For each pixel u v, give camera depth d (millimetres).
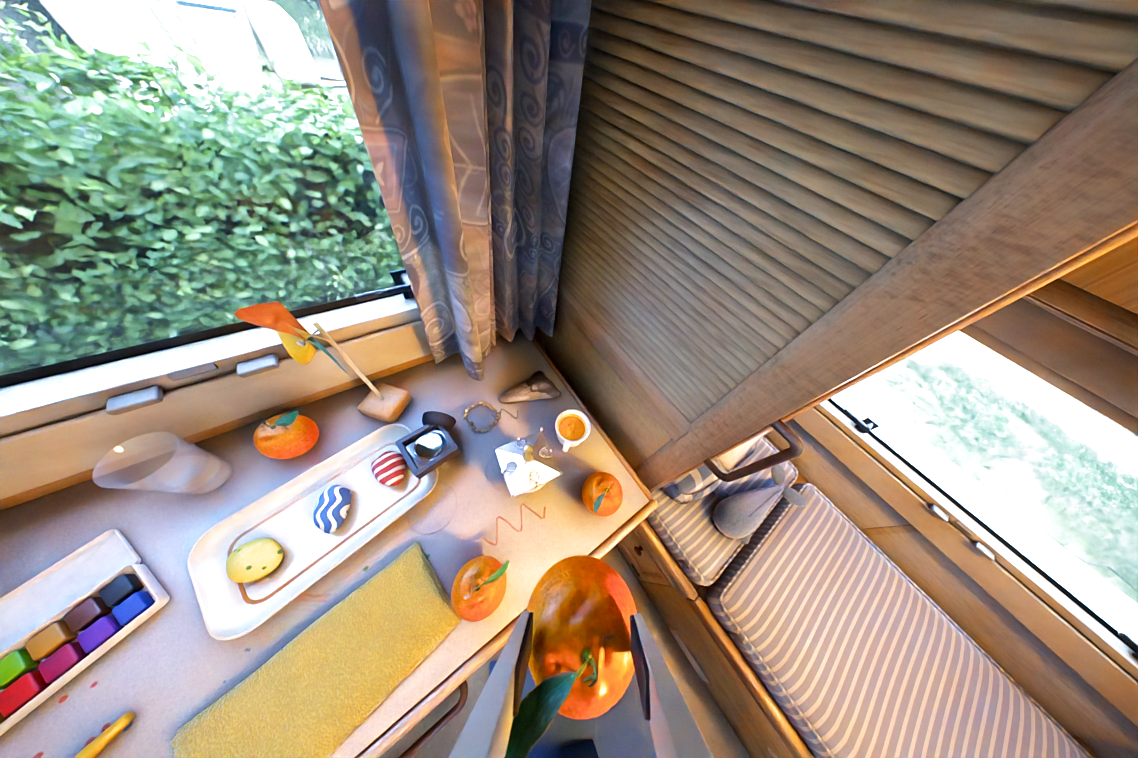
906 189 157
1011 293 167
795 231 207
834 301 204
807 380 230
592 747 778
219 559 340
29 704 257
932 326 164
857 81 155
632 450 548
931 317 162
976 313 180
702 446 367
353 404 484
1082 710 700
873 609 729
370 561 367
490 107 275
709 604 730
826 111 169
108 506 355
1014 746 618
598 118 308
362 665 307
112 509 354
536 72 252
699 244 271
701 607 723
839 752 575
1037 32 114
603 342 463
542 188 372
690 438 380
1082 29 109
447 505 419
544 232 419
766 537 807
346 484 409
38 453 305
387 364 489
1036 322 524
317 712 284
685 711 88
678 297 315
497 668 103
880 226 172
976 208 138
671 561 773
